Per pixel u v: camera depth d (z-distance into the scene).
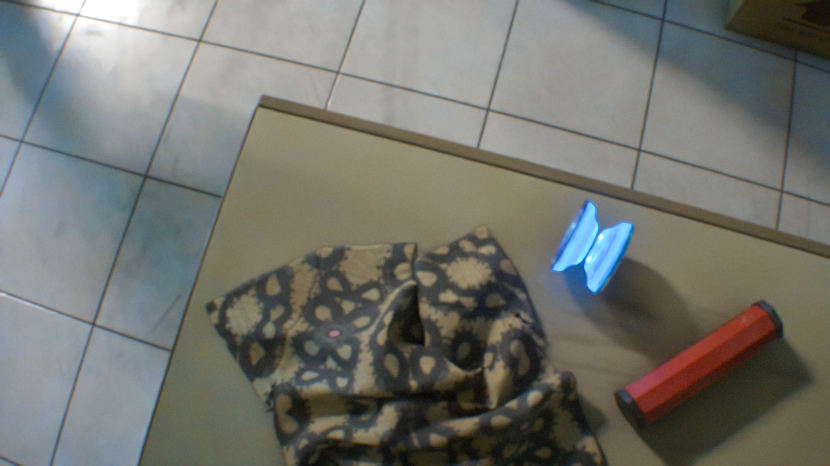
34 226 1.378
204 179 1.404
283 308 0.538
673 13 1.506
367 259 0.548
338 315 0.536
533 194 0.565
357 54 1.473
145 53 1.474
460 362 0.521
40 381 1.301
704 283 0.548
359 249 0.550
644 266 0.551
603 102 1.451
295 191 0.564
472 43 1.481
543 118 1.440
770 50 1.488
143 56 1.472
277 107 0.581
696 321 0.540
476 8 1.502
